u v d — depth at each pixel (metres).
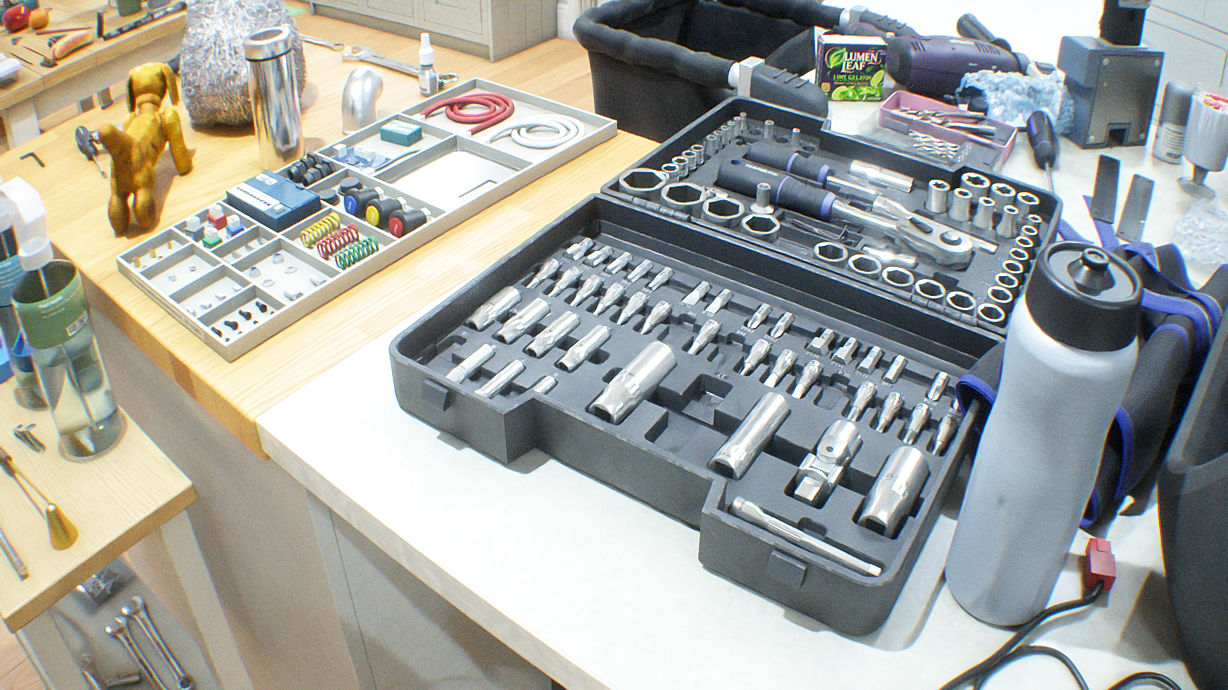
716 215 0.812
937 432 0.643
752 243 0.790
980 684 0.493
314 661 0.968
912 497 0.578
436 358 0.713
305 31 4.421
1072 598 0.542
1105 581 0.540
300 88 1.160
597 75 1.321
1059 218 0.850
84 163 1.074
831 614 0.527
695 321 0.741
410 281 0.838
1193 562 0.445
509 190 0.961
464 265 0.858
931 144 1.037
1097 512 0.569
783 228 0.857
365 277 0.841
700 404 0.681
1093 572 0.540
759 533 0.535
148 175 0.921
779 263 0.770
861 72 1.136
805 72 1.371
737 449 0.608
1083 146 1.074
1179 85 1.020
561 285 0.774
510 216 0.929
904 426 0.642
